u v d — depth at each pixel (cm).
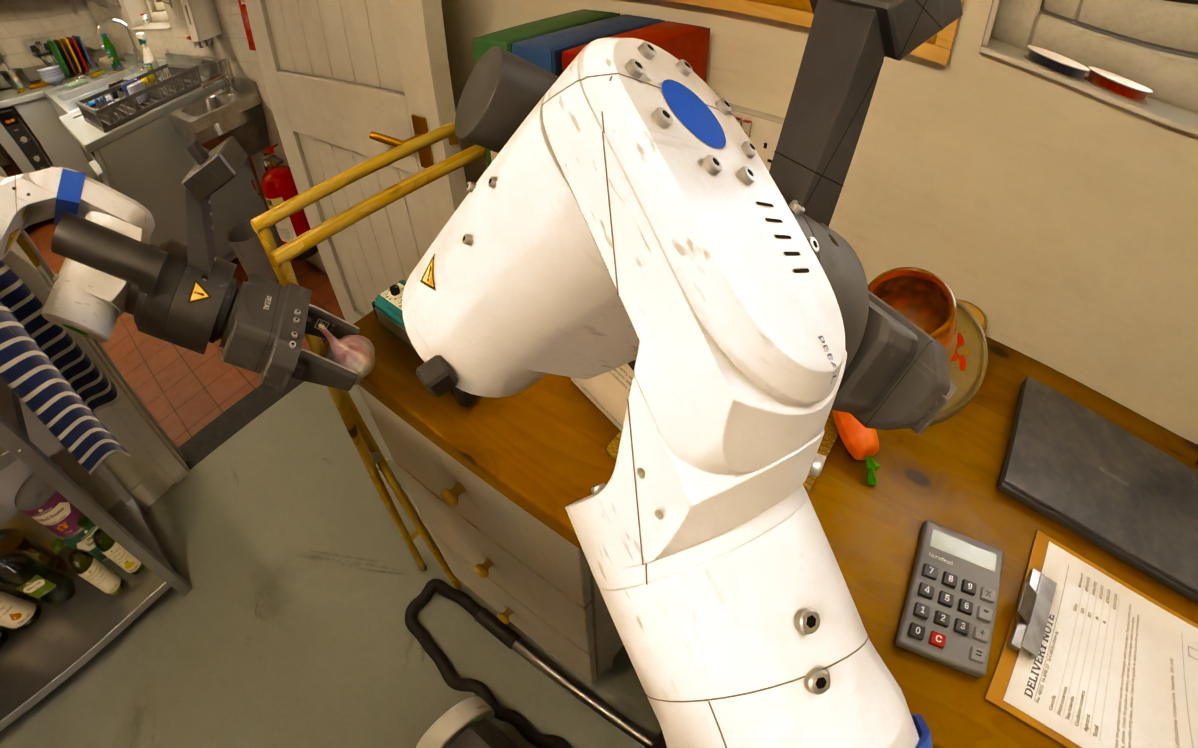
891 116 68.7
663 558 12.4
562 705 116.9
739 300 10.6
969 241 71.6
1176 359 57.9
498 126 17.1
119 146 168.5
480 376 18.5
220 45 180.4
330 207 151.0
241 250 214.9
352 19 95.7
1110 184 53.8
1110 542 48.8
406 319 18.8
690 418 11.0
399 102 100.7
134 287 36.5
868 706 11.6
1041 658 42.1
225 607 127.0
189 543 139.7
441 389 18.3
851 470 60.0
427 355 18.6
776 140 78.0
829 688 11.5
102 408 124.4
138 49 244.5
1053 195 60.0
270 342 43.5
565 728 113.0
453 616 131.8
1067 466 56.7
